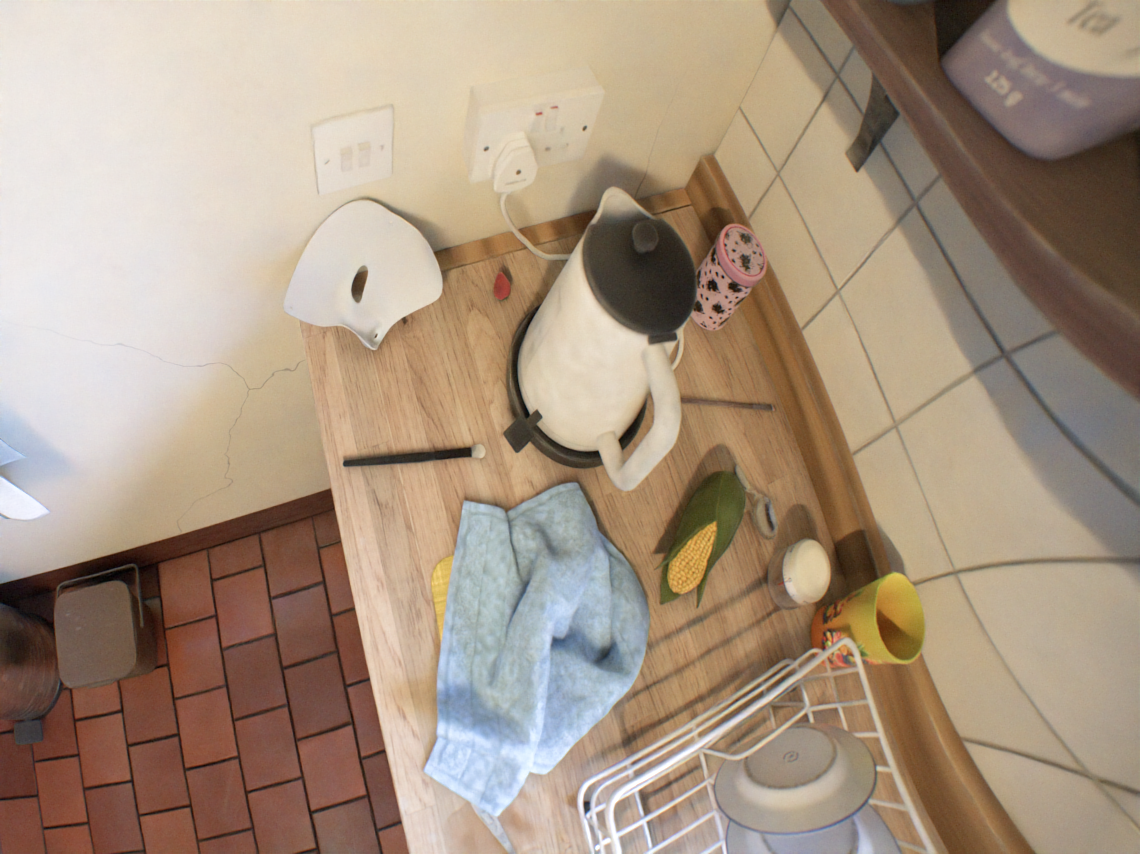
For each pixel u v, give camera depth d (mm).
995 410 411
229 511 1339
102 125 468
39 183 487
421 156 629
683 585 572
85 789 1270
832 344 619
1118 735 384
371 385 700
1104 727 388
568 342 555
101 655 1215
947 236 431
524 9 509
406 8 477
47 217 521
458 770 541
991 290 399
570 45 558
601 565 582
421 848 515
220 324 757
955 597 469
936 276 451
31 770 1266
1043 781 427
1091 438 358
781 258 686
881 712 541
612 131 684
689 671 576
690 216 807
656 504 648
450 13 493
